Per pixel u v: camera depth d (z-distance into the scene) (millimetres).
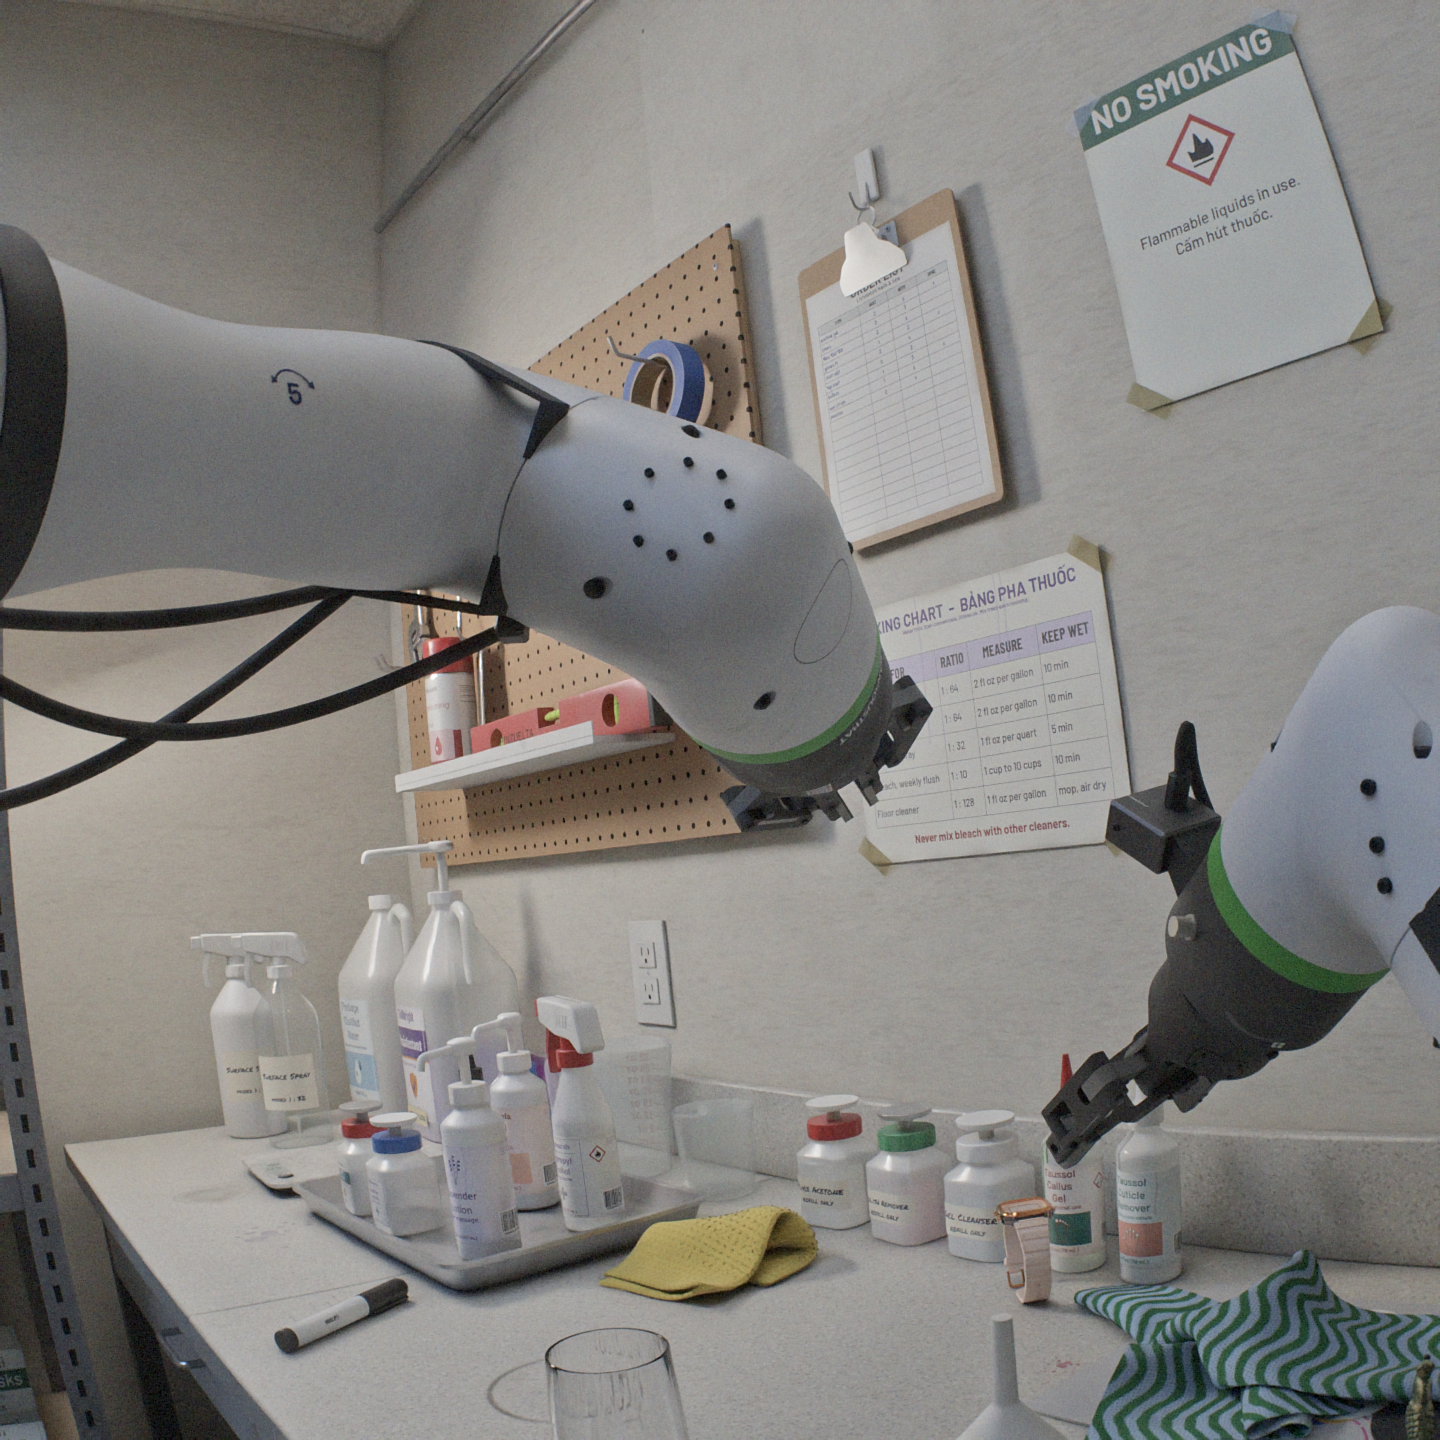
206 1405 1522
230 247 1806
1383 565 709
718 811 1219
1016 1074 958
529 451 476
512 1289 886
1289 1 711
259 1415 661
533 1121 1113
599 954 1444
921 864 1040
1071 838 912
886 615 1062
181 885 1654
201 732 458
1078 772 907
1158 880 854
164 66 1745
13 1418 1127
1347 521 728
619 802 1357
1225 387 794
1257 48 736
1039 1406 589
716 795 1221
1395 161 669
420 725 1771
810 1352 719
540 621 499
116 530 335
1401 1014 700
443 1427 631
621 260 1382
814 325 1104
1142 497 856
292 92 1896
